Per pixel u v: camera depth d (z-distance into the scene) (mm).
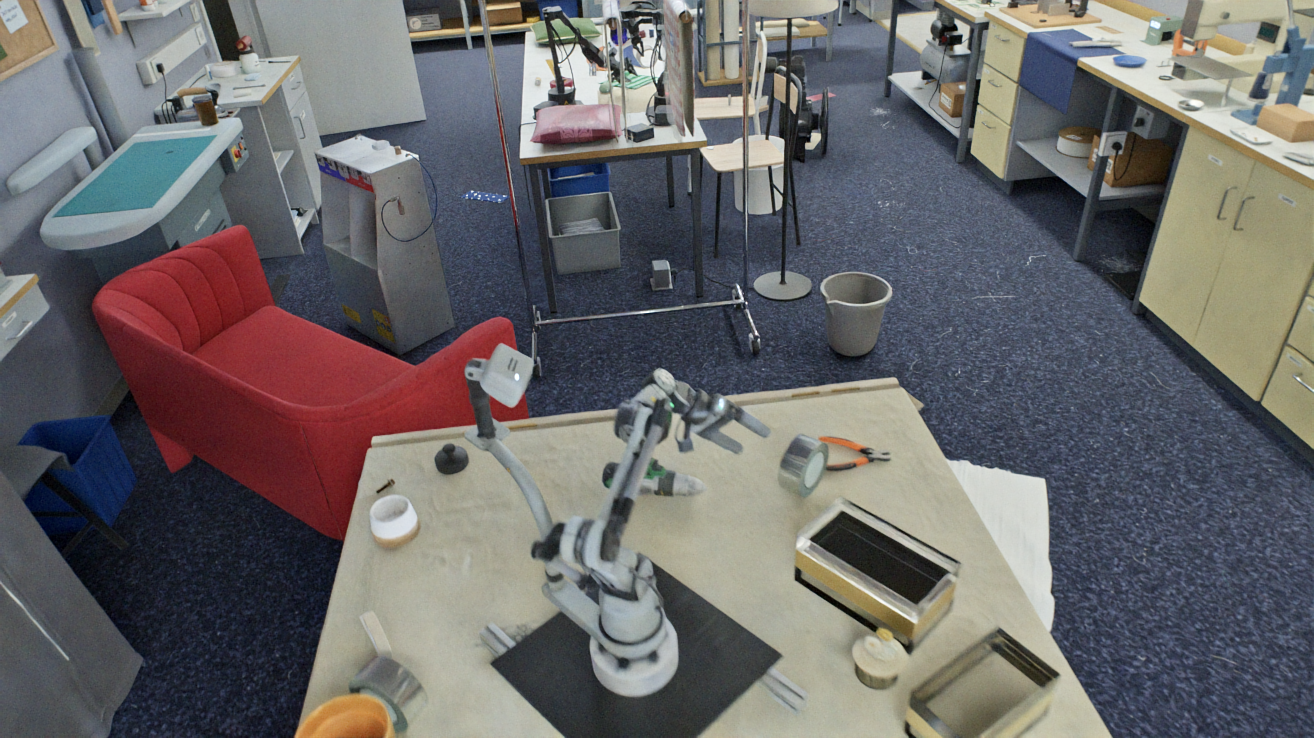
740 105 5112
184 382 2665
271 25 6070
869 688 1435
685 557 1702
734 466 1914
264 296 3499
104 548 3023
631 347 3881
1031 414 3320
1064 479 3015
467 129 6473
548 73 4733
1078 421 3268
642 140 3765
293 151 4956
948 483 1827
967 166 5333
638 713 1379
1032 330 3796
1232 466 3014
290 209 4740
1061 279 4142
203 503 3188
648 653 1405
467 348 2546
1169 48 4026
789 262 4447
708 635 1496
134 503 3211
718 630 1504
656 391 1327
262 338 3258
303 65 6261
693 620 1525
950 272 4262
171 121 4405
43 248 3367
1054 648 1475
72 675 2288
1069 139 4513
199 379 2575
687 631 1506
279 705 2454
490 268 4595
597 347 3898
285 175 5034
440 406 2512
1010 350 3681
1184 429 3192
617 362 3789
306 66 6270
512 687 1479
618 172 5588
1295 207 2878
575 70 4748
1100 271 4182
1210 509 2854
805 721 1393
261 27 6101
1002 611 1545
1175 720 2248
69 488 2983
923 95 5988
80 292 3577
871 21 8381
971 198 4949
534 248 4758
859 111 6276
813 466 1840
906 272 4289
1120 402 3346
